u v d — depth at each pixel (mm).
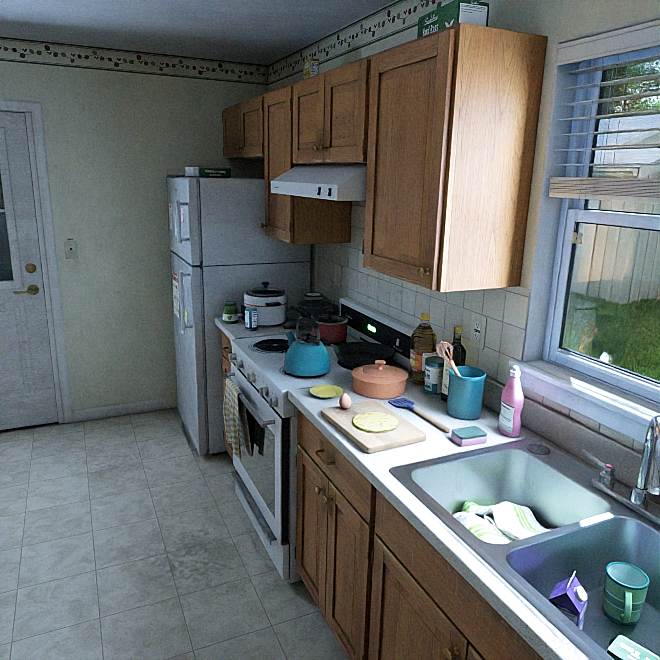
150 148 3751
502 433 1856
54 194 3584
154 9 2659
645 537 1381
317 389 2177
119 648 2106
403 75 1818
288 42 3259
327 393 2150
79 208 3662
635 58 1577
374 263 2093
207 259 3195
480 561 1237
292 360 2322
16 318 3668
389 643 1665
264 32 3041
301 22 2821
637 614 1305
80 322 3834
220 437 3498
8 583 2420
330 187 2131
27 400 3817
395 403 2069
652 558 1366
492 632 1215
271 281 3387
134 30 3070
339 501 1909
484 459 1716
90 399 3987
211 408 3426
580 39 1589
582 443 1691
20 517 2878
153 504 3019
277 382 2278
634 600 1288
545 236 1823
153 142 3750
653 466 1220
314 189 2269
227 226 3197
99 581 2446
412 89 1776
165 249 3949
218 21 2843
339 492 1904
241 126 3462
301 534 2295
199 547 2683
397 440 1744
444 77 1624
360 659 1864
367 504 1716
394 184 1921
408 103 1803
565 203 1803
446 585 1361
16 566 2524
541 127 1757
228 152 3781
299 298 3491
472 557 1249
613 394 1641
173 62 3682
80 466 3384
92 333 3884
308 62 2828
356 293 2987
